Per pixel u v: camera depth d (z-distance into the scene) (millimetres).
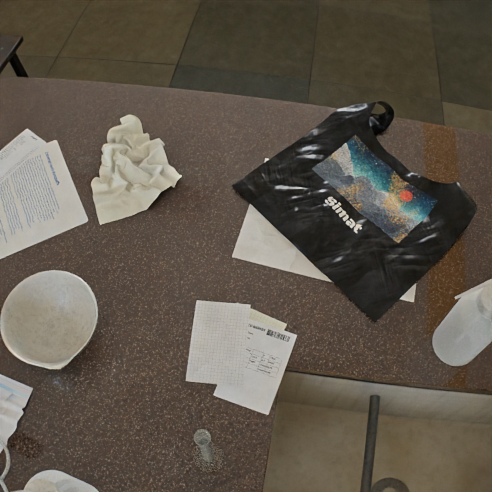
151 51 2502
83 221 926
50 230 917
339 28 2590
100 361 796
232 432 741
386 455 919
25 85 1112
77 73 2435
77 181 972
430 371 781
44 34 2607
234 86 2365
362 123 998
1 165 995
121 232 914
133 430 742
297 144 1008
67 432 738
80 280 797
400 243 886
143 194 940
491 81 2408
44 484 550
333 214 918
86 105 1073
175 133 1028
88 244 903
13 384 768
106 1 2741
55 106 1075
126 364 794
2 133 1040
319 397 909
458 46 2540
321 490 890
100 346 809
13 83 1118
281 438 940
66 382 778
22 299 806
